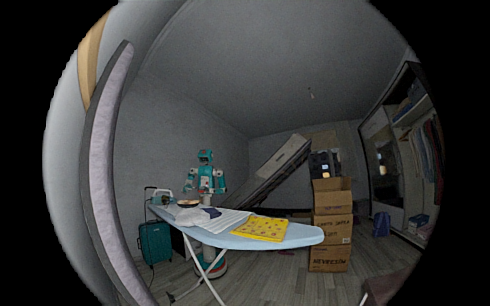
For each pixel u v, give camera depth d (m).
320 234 0.277
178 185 1.509
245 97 1.816
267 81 1.451
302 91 1.586
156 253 0.806
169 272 0.742
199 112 2.034
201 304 0.453
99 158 0.164
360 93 1.291
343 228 0.742
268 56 1.041
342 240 0.714
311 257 0.811
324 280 0.589
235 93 1.710
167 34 0.611
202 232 0.349
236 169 3.015
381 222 0.844
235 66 1.195
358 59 0.739
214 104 1.963
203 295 0.553
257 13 0.548
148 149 1.165
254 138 3.697
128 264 0.166
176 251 1.079
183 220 0.398
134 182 0.966
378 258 0.487
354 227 1.380
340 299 0.317
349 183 0.830
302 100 1.810
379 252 0.554
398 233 0.545
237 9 0.510
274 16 0.563
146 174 1.113
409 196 0.576
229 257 1.193
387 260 0.376
